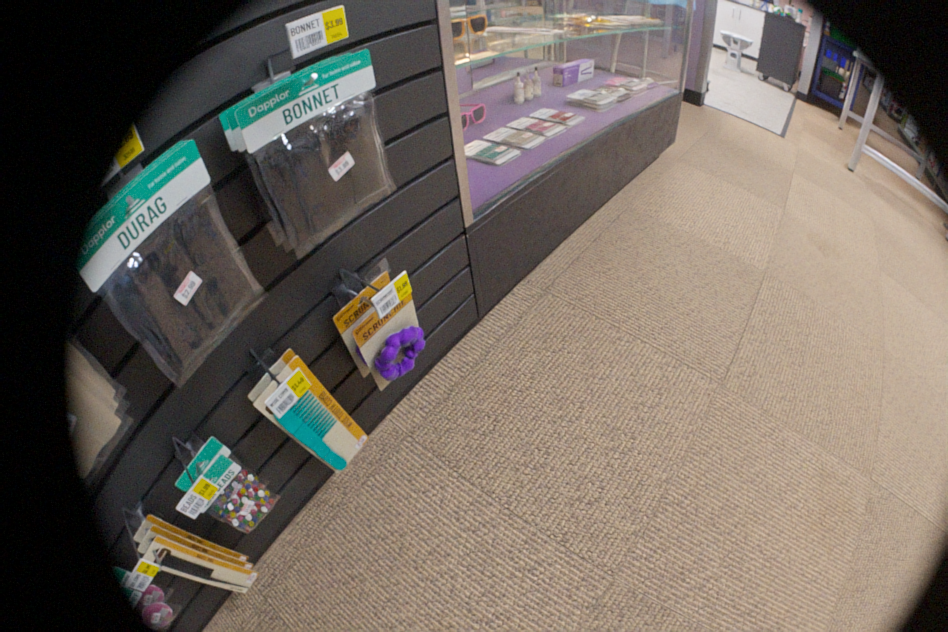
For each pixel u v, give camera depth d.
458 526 0.734
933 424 0.772
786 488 0.737
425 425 0.858
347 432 0.615
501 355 0.956
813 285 1.091
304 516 0.735
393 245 0.574
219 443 0.408
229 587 0.454
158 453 0.346
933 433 0.755
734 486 0.753
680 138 1.668
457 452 0.822
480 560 0.696
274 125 0.254
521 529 0.730
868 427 0.797
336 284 0.515
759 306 1.034
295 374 0.374
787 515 0.702
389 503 0.759
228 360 0.409
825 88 2.410
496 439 0.837
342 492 0.769
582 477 0.785
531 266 0.967
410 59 0.398
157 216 0.202
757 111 2.115
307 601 0.630
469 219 0.687
